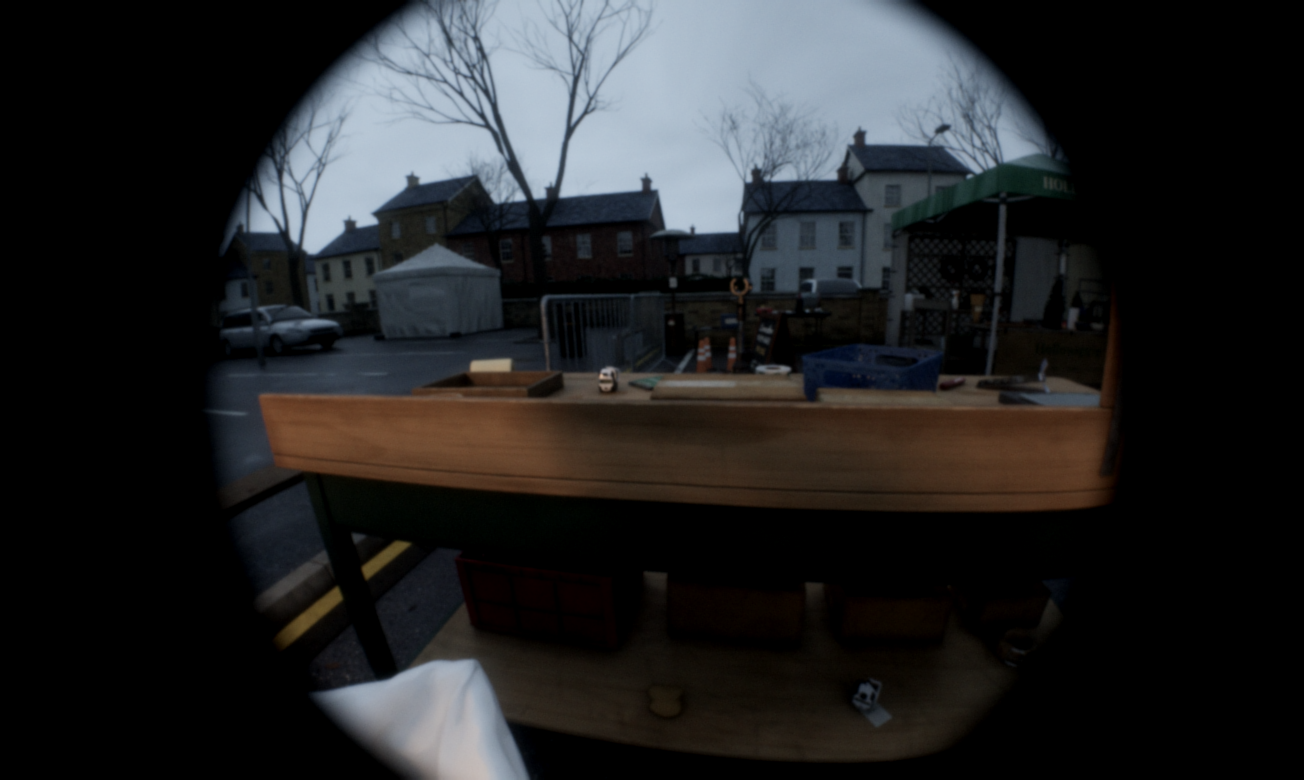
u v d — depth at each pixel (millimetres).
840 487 484
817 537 542
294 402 599
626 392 1026
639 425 507
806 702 774
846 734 693
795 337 8002
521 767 108
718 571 580
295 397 596
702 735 718
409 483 636
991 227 5891
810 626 981
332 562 718
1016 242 5759
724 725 737
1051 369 3694
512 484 560
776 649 918
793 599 887
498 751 106
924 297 6354
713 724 741
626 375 1248
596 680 849
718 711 769
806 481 489
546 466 543
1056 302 3990
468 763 103
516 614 953
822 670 849
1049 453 431
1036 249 5829
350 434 591
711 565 579
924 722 688
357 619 749
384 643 797
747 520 553
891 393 630
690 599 941
